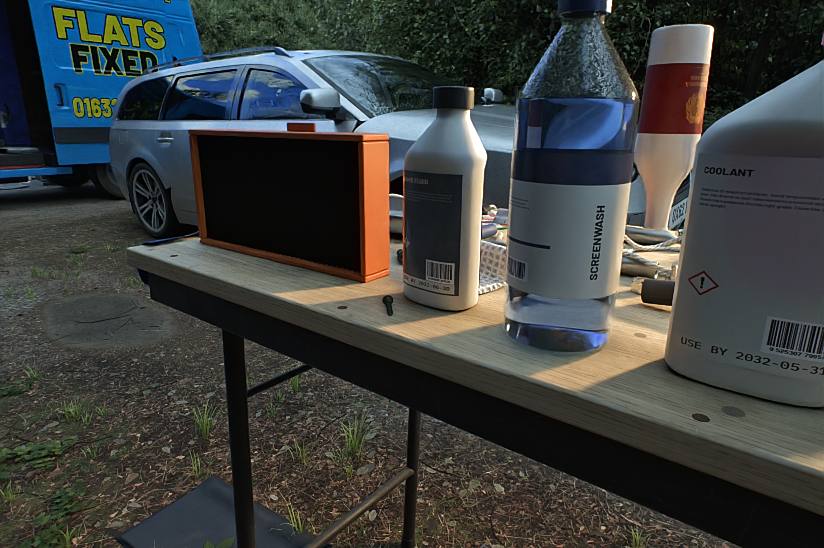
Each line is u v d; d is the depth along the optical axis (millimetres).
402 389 434
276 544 1264
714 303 327
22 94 7053
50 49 5568
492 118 2766
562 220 355
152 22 6353
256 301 530
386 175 546
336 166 550
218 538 1281
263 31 40520
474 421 394
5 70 6280
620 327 439
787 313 306
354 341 451
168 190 4177
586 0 340
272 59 3395
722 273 321
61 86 5705
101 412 1813
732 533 296
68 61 5718
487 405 384
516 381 358
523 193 369
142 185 4432
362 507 1069
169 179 4045
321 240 593
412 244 476
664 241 711
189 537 1284
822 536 269
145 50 6324
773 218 299
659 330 434
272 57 3404
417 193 459
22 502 1398
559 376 354
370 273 553
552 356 384
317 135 543
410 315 461
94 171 6244
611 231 361
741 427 297
